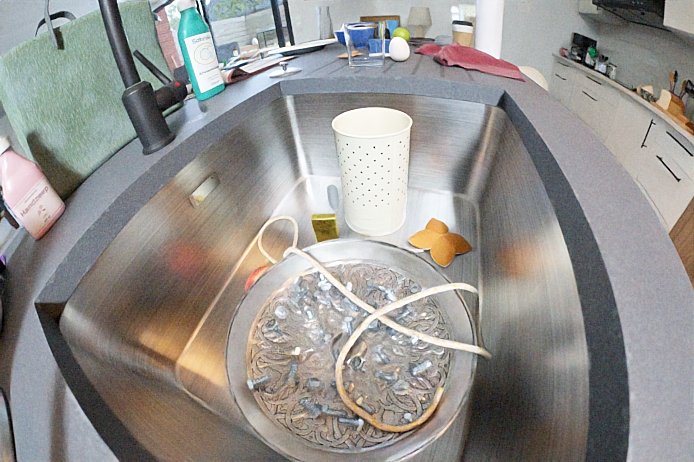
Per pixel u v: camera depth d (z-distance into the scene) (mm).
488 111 338
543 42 1703
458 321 214
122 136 318
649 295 68
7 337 74
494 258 301
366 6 2144
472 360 177
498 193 327
